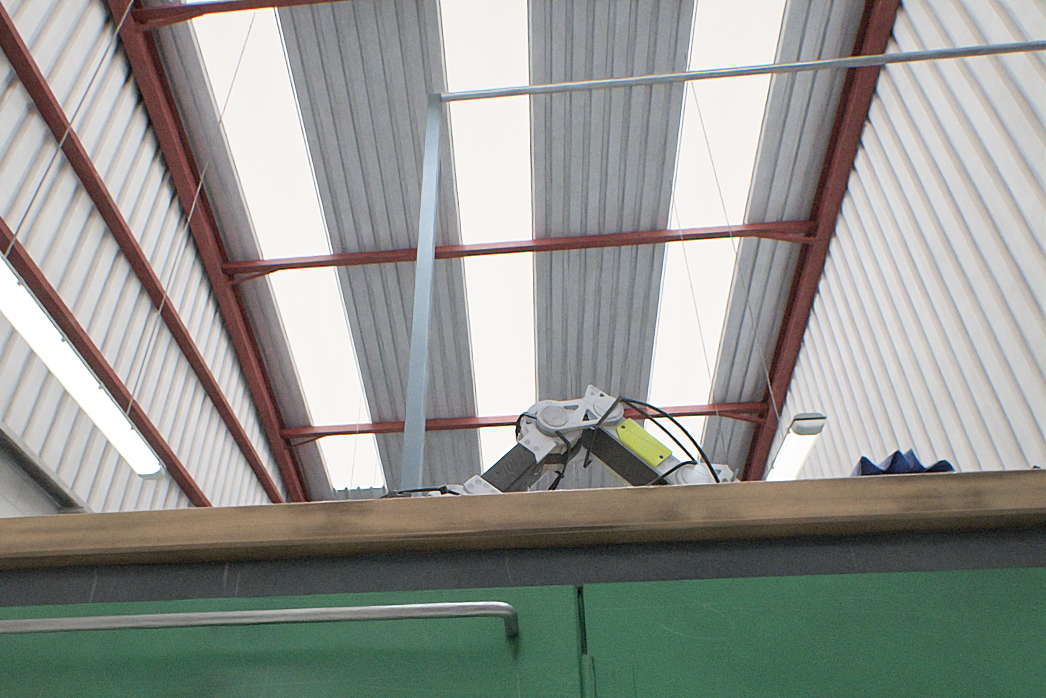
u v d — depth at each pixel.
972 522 0.497
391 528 0.520
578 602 0.512
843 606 0.470
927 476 0.504
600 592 0.489
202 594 0.529
